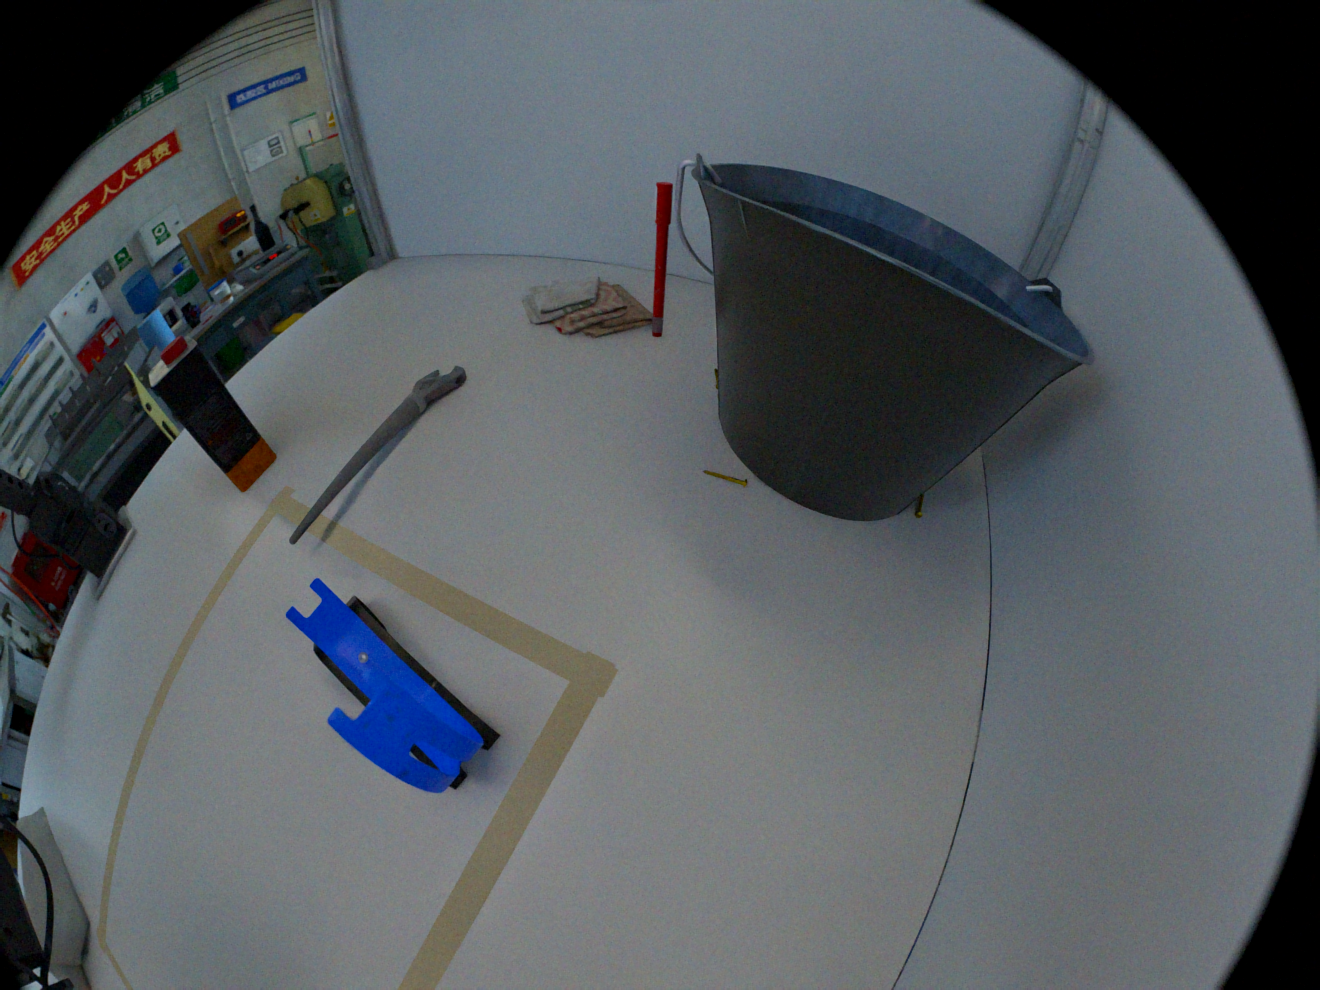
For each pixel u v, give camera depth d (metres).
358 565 0.335
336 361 0.486
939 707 0.279
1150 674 0.108
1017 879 0.152
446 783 0.204
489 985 0.206
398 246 0.650
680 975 0.211
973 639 0.301
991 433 0.218
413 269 0.629
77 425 0.599
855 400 0.223
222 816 0.238
